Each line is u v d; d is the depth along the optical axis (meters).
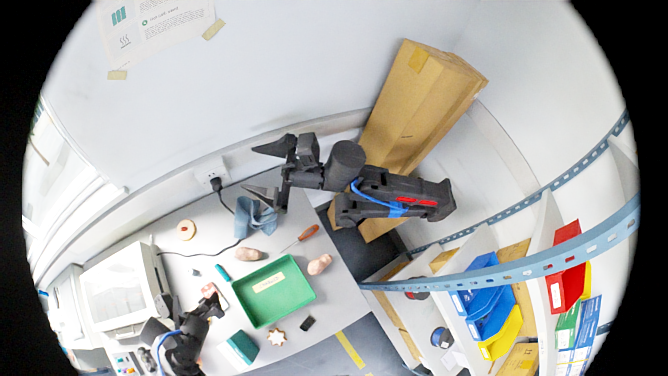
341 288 0.526
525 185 0.444
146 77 0.178
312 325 0.452
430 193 0.409
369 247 1.401
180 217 0.515
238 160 0.503
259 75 0.336
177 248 0.471
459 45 0.454
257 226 0.545
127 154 0.259
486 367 0.353
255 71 0.322
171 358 0.133
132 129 0.230
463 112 0.544
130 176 0.305
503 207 0.577
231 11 0.180
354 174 0.326
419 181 0.416
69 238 0.163
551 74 0.199
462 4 0.276
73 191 0.181
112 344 0.191
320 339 0.447
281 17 0.237
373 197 0.383
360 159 0.315
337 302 0.505
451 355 0.663
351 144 0.325
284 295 0.485
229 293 0.457
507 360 0.347
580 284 0.109
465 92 0.413
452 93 0.385
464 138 0.650
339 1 0.243
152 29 0.114
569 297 0.124
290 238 0.566
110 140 0.198
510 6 0.167
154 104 0.233
